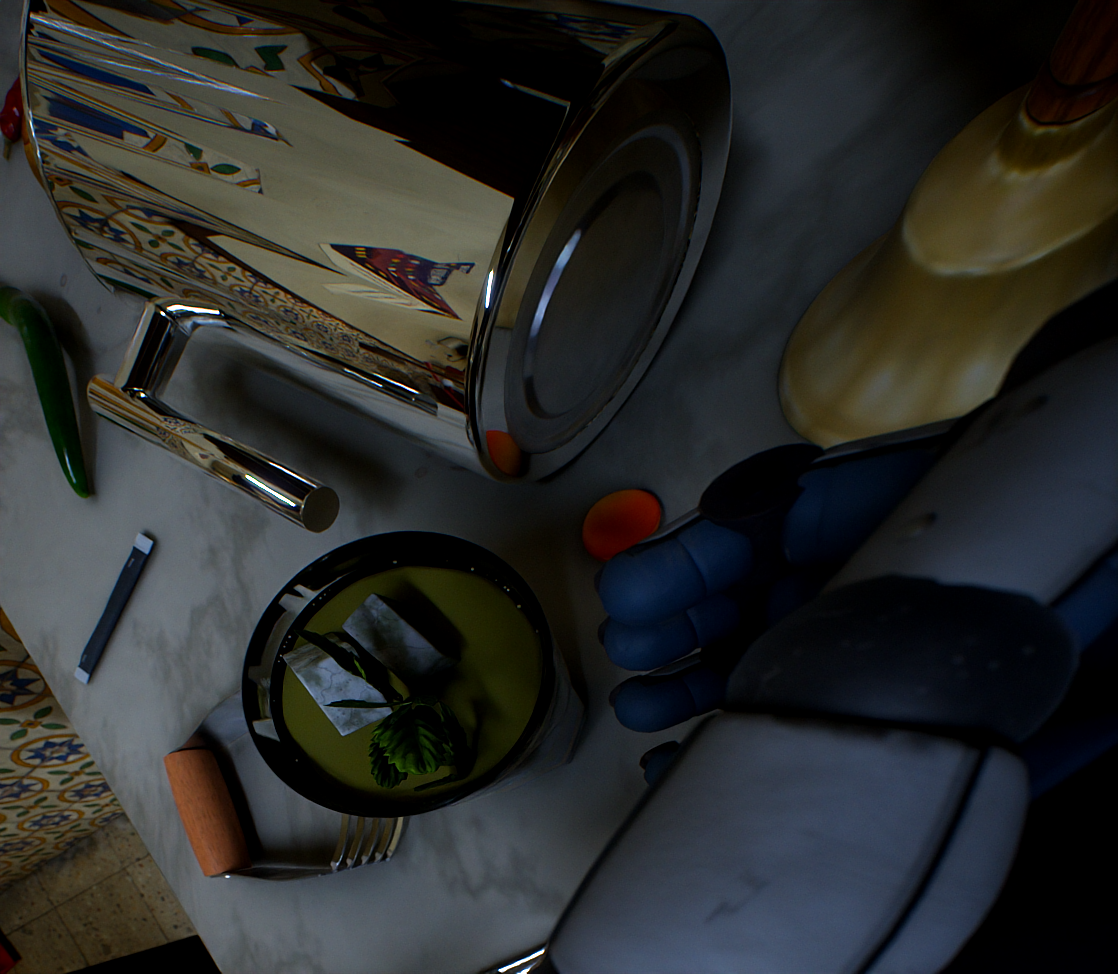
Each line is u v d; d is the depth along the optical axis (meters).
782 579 0.074
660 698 0.091
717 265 0.194
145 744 0.354
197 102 0.156
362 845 0.301
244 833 0.334
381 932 0.307
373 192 0.143
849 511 0.058
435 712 0.154
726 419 0.202
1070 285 0.142
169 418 0.226
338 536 0.272
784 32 0.177
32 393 0.335
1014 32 0.158
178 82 0.156
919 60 0.166
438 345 0.157
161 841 0.365
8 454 0.353
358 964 0.318
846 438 0.185
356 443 0.259
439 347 0.157
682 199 0.158
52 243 0.308
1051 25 0.155
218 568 0.305
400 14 0.132
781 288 0.189
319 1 0.139
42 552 0.358
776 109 0.181
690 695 0.090
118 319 0.300
